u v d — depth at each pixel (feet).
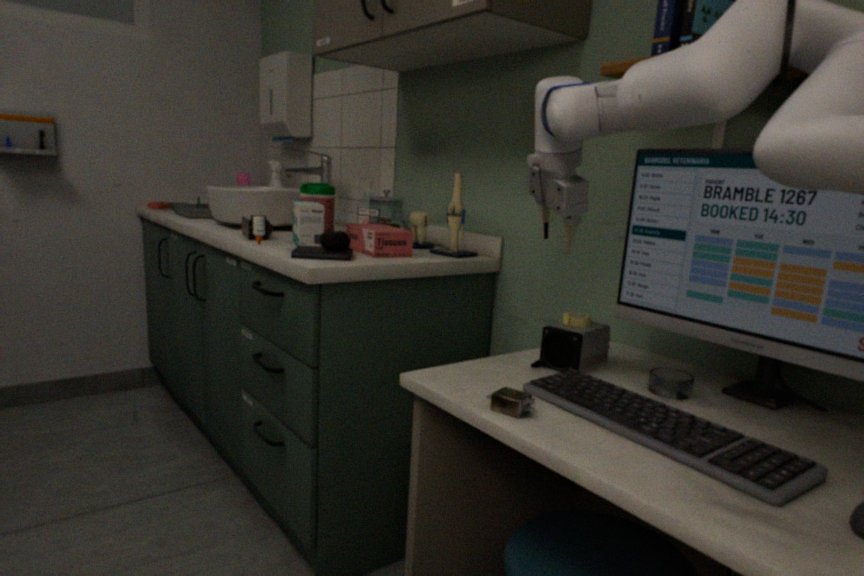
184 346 7.748
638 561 3.211
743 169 3.228
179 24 8.887
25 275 8.394
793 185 1.833
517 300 5.504
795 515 2.256
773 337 3.182
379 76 6.957
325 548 5.132
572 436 2.845
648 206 3.704
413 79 6.477
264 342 5.451
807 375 3.592
